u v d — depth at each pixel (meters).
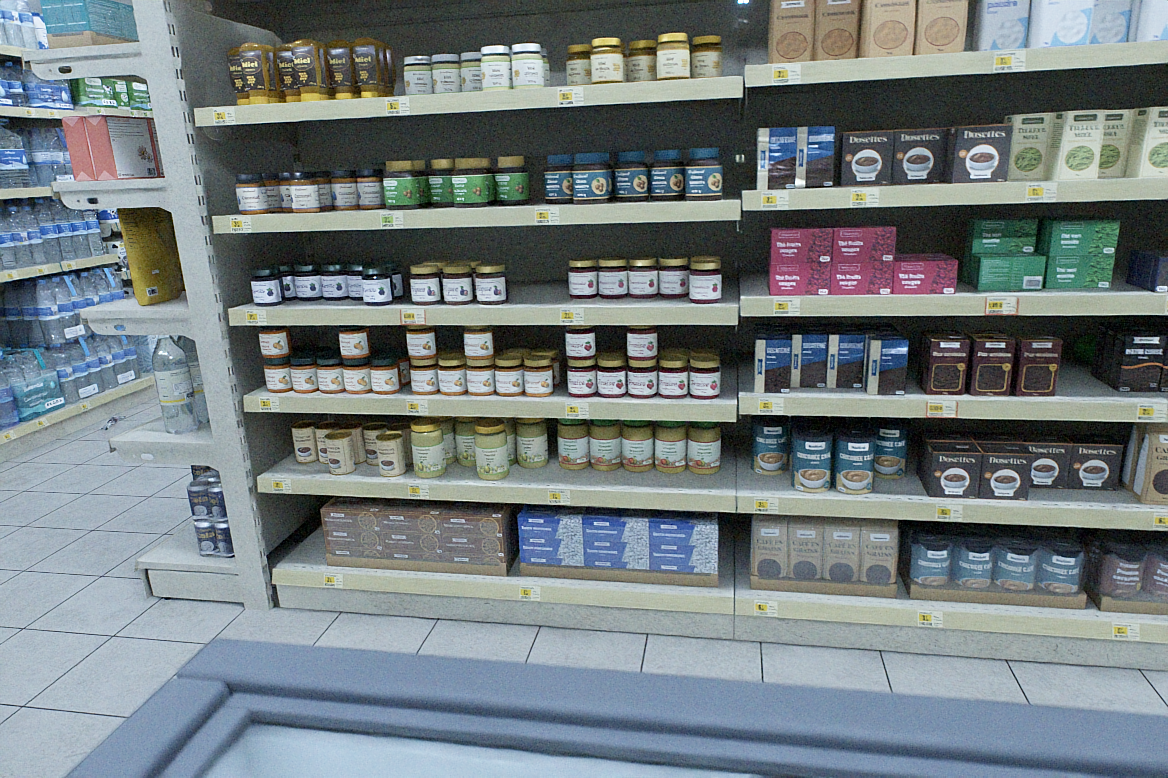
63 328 4.020
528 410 1.993
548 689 0.624
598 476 2.117
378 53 1.913
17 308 3.952
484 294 1.966
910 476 2.035
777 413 1.875
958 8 1.601
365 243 2.430
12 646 2.191
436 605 2.229
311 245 2.461
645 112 2.170
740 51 2.079
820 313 1.790
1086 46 1.552
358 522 2.233
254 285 2.074
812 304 1.790
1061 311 1.697
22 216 3.876
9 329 3.974
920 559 1.986
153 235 2.196
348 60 1.915
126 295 4.514
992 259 1.768
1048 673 1.904
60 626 2.279
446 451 2.227
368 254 2.439
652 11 2.094
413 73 1.915
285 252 2.488
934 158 1.762
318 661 0.671
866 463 1.917
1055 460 1.906
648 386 1.958
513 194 1.952
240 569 2.289
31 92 3.882
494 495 2.081
